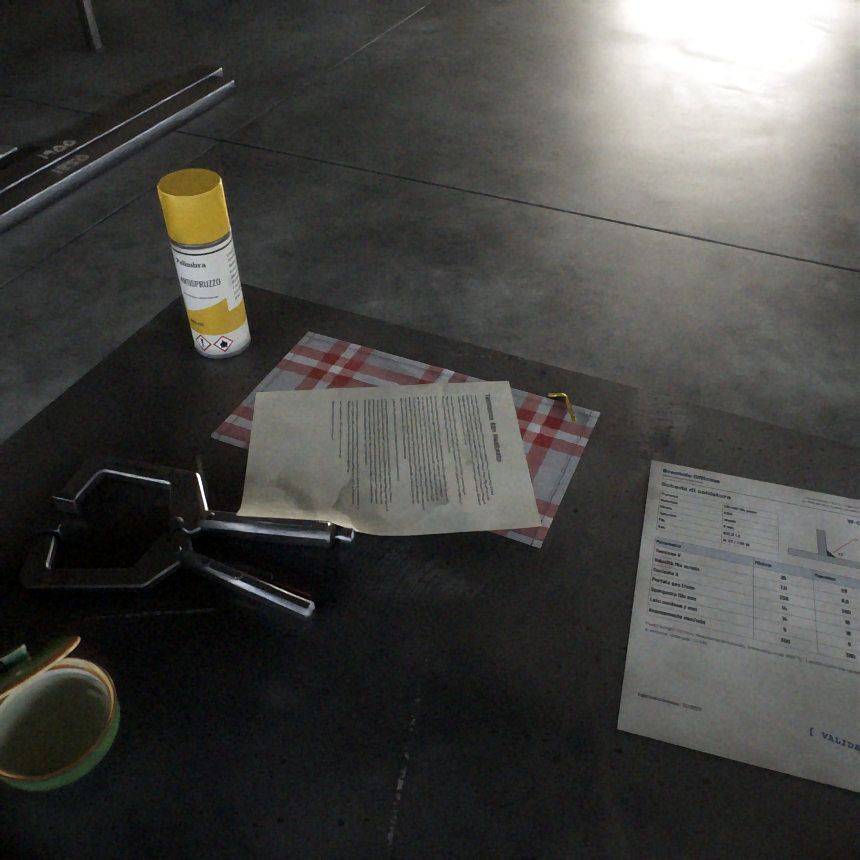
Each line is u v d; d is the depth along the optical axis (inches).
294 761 23.47
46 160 115.41
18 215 106.26
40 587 27.34
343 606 27.37
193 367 36.78
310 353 37.49
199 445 33.06
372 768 23.32
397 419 34.08
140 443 33.15
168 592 27.78
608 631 26.66
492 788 22.90
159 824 22.18
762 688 25.13
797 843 21.83
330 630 26.68
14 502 30.79
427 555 28.95
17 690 23.51
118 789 22.88
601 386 35.81
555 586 27.97
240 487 31.36
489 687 25.18
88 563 28.68
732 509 30.51
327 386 35.75
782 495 31.03
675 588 27.87
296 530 28.71
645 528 29.83
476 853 21.64
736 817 22.33
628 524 30.01
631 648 26.16
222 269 34.40
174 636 26.51
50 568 27.88
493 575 28.31
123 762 23.44
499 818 22.30
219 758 23.53
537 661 25.85
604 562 28.73
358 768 23.32
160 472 30.93
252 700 24.86
